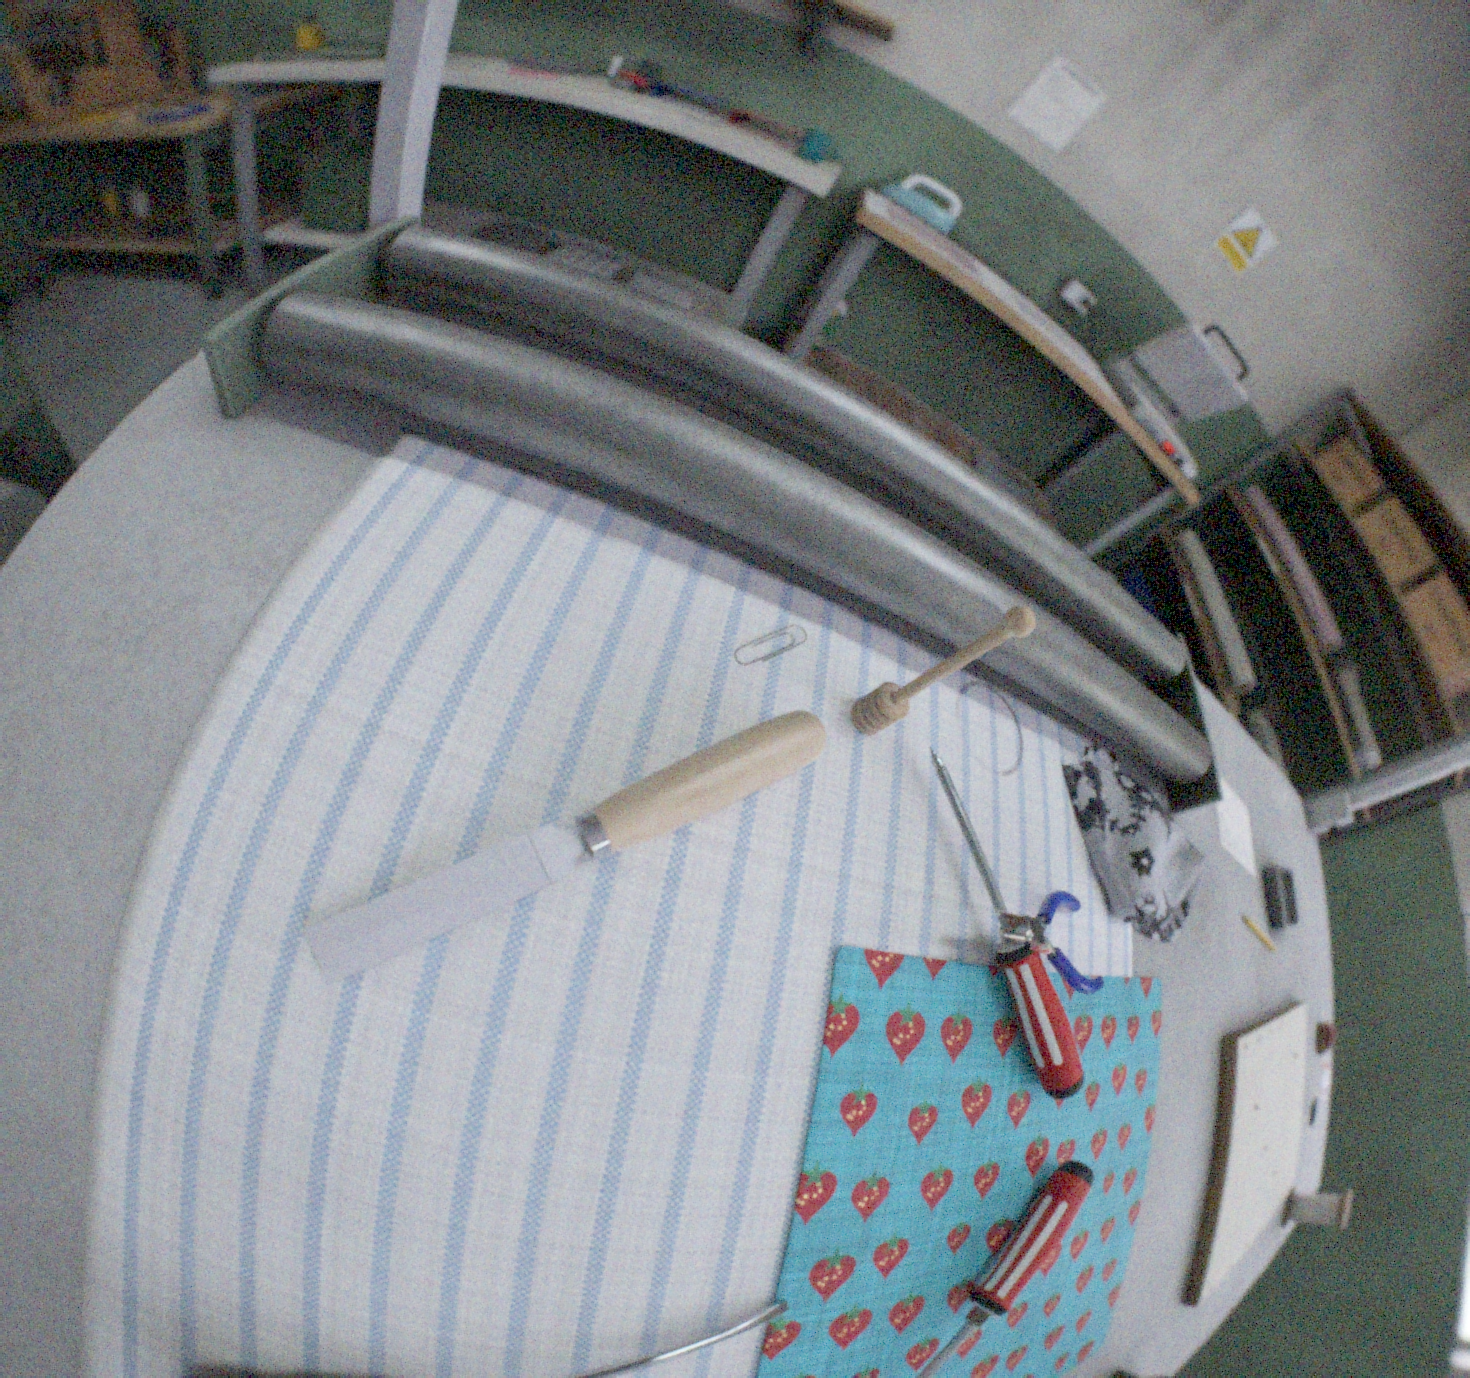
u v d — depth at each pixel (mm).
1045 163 961
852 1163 179
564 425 201
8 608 84
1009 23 547
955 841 270
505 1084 145
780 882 219
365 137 904
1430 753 769
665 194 1314
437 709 182
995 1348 153
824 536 240
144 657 127
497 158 1131
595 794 199
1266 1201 286
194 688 137
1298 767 1557
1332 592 1498
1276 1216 321
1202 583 1845
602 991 172
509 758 189
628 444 209
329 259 168
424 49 108
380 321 163
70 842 90
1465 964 615
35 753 87
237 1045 106
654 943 187
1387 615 1214
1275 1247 303
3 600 82
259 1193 85
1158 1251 223
